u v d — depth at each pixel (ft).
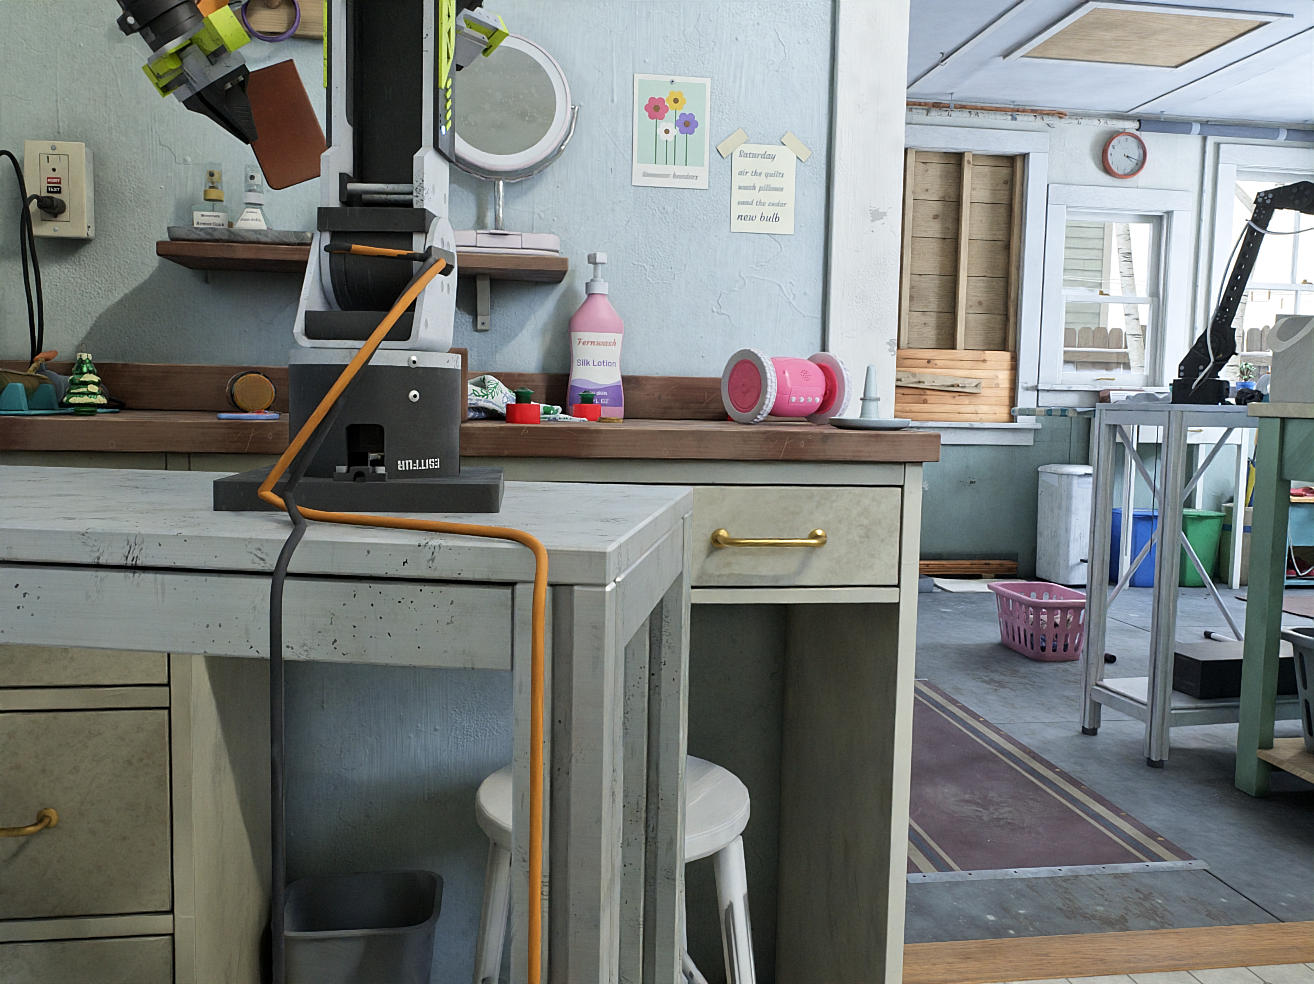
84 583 1.540
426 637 1.479
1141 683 9.496
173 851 3.361
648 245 4.854
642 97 4.789
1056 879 6.635
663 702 2.400
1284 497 7.943
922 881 6.560
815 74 4.901
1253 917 6.188
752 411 4.100
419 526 1.535
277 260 4.209
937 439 3.547
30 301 4.164
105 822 3.322
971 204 17.982
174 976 3.415
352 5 2.074
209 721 3.530
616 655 1.522
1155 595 8.701
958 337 17.998
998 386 18.107
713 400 4.903
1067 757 8.965
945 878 6.596
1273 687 8.061
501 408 3.993
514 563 1.448
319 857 4.866
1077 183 18.011
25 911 3.309
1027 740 9.402
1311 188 8.254
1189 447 18.712
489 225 4.745
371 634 1.489
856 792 4.064
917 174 17.803
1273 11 13.332
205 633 1.521
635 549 1.646
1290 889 6.563
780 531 3.561
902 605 3.646
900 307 17.862
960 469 18.128
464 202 4.721
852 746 4.114
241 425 3.222
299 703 4.796
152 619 1.530
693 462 3.500
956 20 13.869
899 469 3.605
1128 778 8.484
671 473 3.493
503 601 1.461
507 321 4.790
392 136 2.106
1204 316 18.549
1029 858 6.904
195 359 4.611
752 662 5.089
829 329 4.945
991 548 18.328
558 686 1.477
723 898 3.677
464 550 1.455
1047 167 17.844
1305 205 8.291
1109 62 15.347
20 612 1.557
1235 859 6.987
